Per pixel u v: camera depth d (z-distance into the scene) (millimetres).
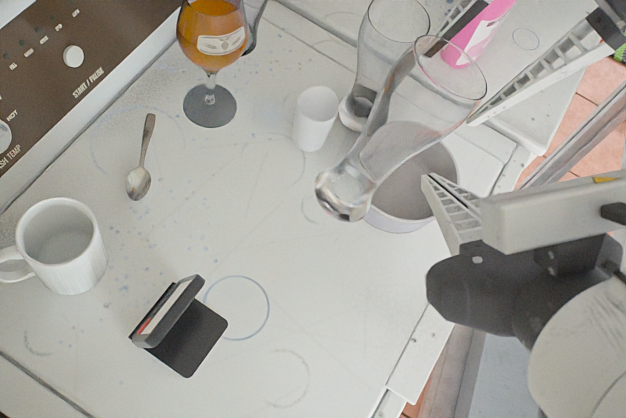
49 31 725
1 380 661
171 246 753
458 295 347
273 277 757
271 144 842
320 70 913
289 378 705
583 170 2077
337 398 704
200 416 672
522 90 492
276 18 952
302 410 692
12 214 738
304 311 744
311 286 759
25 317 688
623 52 2350
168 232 760
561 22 1053
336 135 866
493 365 1453
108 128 812
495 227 303
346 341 736
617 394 246
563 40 471
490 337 1483
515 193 312
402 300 771
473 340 1559
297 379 706
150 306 716
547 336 287
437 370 1541
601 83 2272
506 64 988
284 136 851
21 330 681
